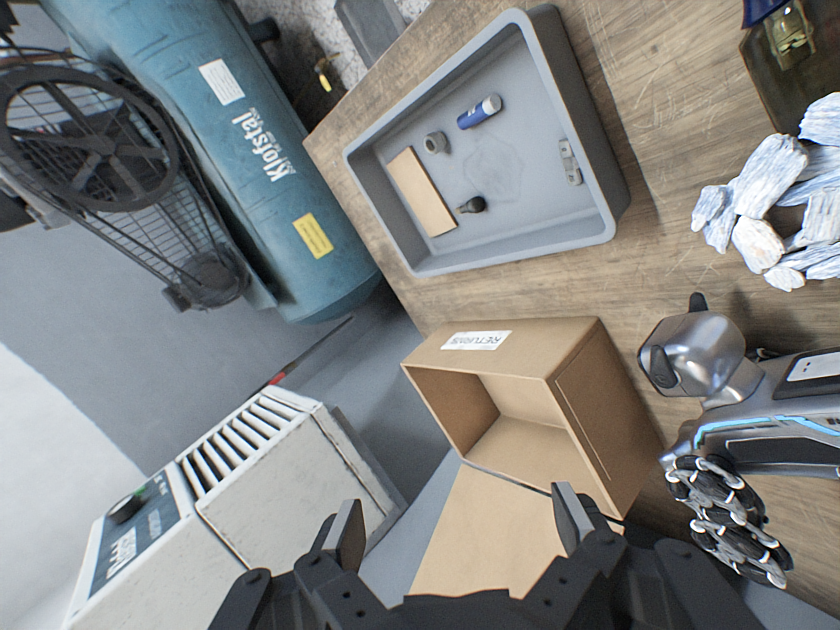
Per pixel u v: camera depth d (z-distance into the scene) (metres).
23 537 1.705
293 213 1.614
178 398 1.936
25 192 1.359
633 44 0.330
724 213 0.330
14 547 1.698
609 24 0.334
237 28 1.584
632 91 0.347
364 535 0.199
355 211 0.729
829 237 0.306
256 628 0.147
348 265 1.708
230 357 2.050
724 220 0.333
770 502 0.500
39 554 1.724
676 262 0.402
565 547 0.177
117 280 1.839
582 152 0.347
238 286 1.726
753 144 0.319
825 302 0.351
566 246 0.410
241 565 0.833
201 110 1.492
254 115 1.546
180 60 1.454
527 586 0.550
